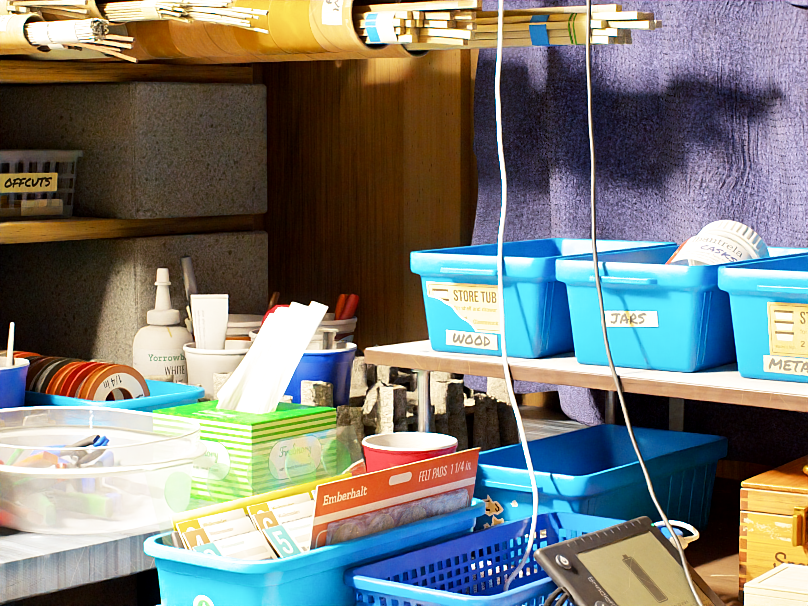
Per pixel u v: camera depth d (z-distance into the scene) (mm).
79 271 2039
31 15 1582
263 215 2369
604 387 1468
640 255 1624
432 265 1583
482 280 1565
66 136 2039
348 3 1656
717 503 1822
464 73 2127
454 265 1571
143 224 2015
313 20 1685
